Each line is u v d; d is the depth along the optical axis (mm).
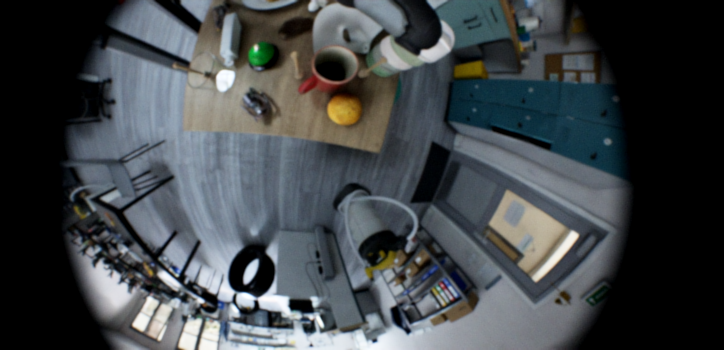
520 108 307
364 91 271
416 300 1194
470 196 1194
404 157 1288
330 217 1339
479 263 798
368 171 1237
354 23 148
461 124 989
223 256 1175
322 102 260
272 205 1107
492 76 628
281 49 173
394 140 1178
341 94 244
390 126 1109
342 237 1519
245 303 2141
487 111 637
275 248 1335
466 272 915
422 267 1460
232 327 1393
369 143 331
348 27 157
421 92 1030
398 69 205
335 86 195
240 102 198
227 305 2027
